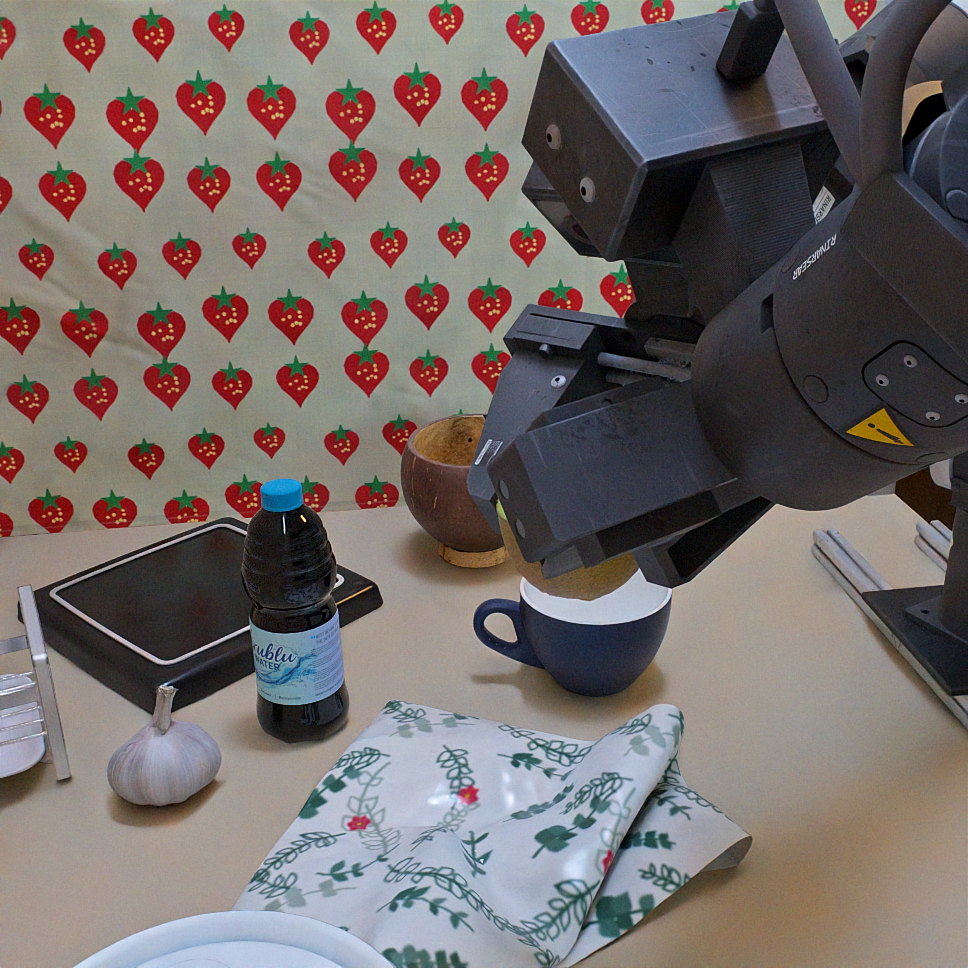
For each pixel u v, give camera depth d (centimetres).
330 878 59.8
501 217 97.6
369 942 52.4
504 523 41.0
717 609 87.4
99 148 91.4
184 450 101.7
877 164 19.5
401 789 67.2
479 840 62.5
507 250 98.7
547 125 28.8
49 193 92.2
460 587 91.7
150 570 91.2
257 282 97.0
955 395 21.4
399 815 66.0
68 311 95.9
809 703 75.8
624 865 60.2
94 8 87.6
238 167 93.3
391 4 90.2
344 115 92.9
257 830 65.7
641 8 92.7
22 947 58.0
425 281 98.8
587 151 27.5
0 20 87.1
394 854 60.7
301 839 64.0
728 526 40.6
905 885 60.4
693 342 44.0
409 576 93.6
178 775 65.5
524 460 25.9
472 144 95.0
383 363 101.1
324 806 67.0
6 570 96.5
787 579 91.5
